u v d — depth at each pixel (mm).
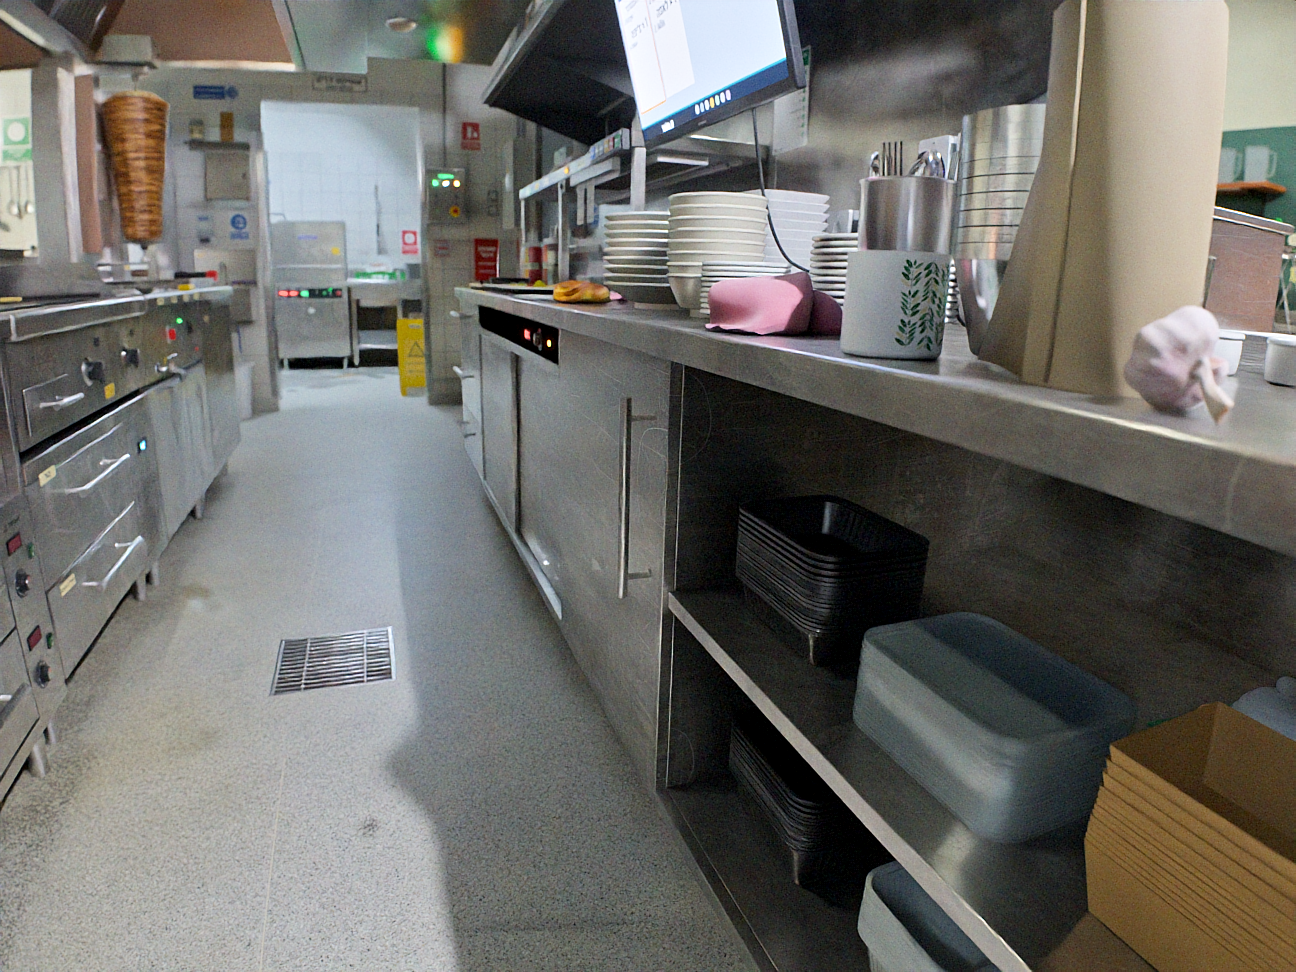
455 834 1283
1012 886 539
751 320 846
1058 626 988
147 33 3164
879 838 624
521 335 1952
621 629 1268
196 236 4672
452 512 3055
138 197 2733
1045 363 468
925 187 720
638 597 1170
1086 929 494
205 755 1444
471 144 5161
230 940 1017
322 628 2027
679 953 1057
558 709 1684
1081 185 429
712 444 1037
